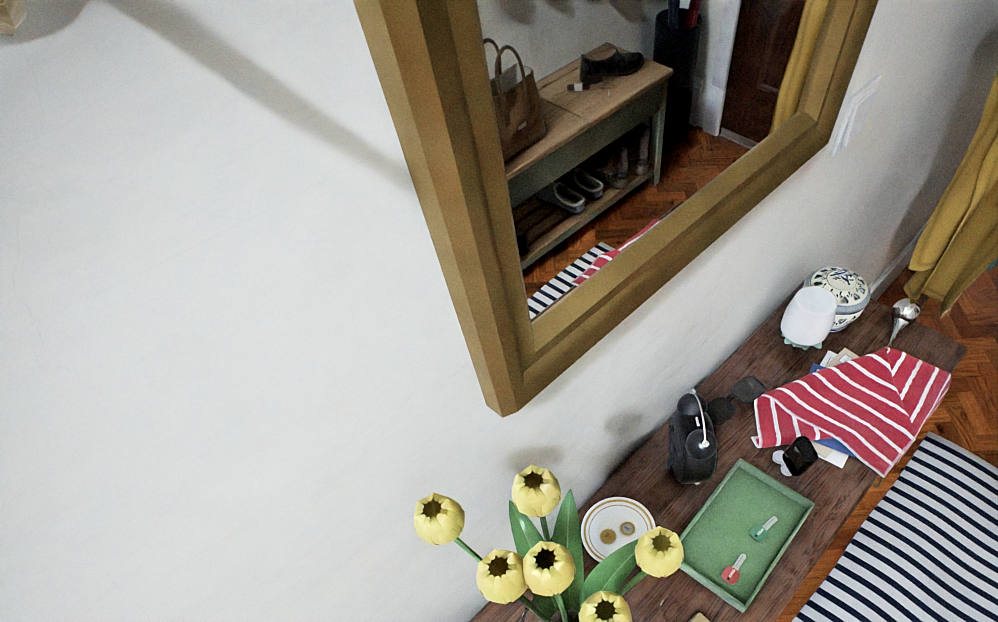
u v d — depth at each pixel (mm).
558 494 404
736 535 786
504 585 357
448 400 452
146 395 266
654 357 748
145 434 277
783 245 897
